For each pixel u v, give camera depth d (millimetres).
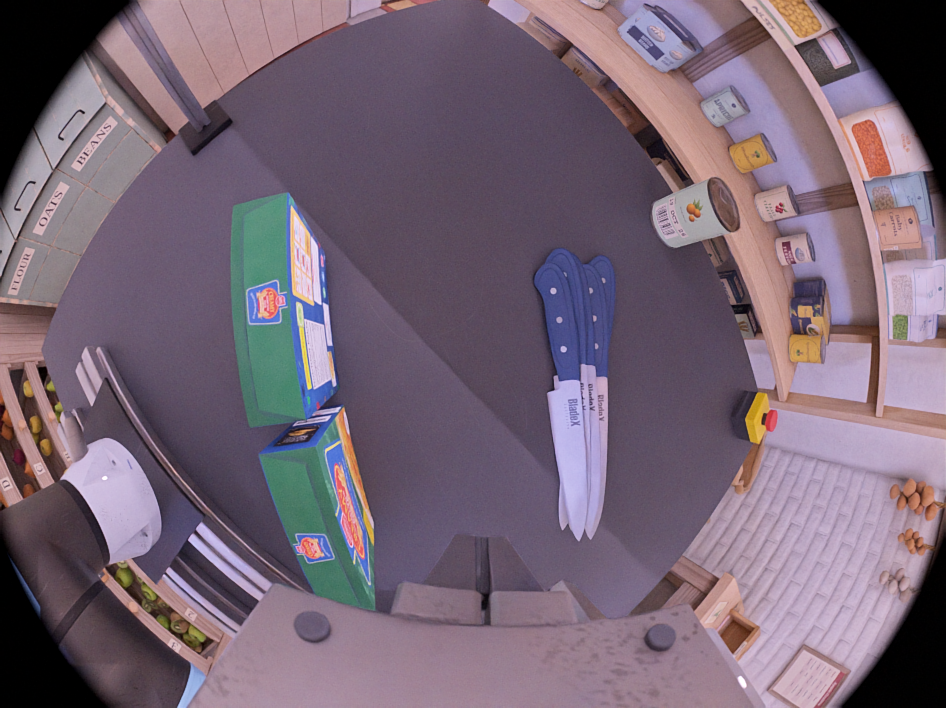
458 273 302
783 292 534
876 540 294
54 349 147
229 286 241
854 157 131
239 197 234
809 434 808
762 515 898
